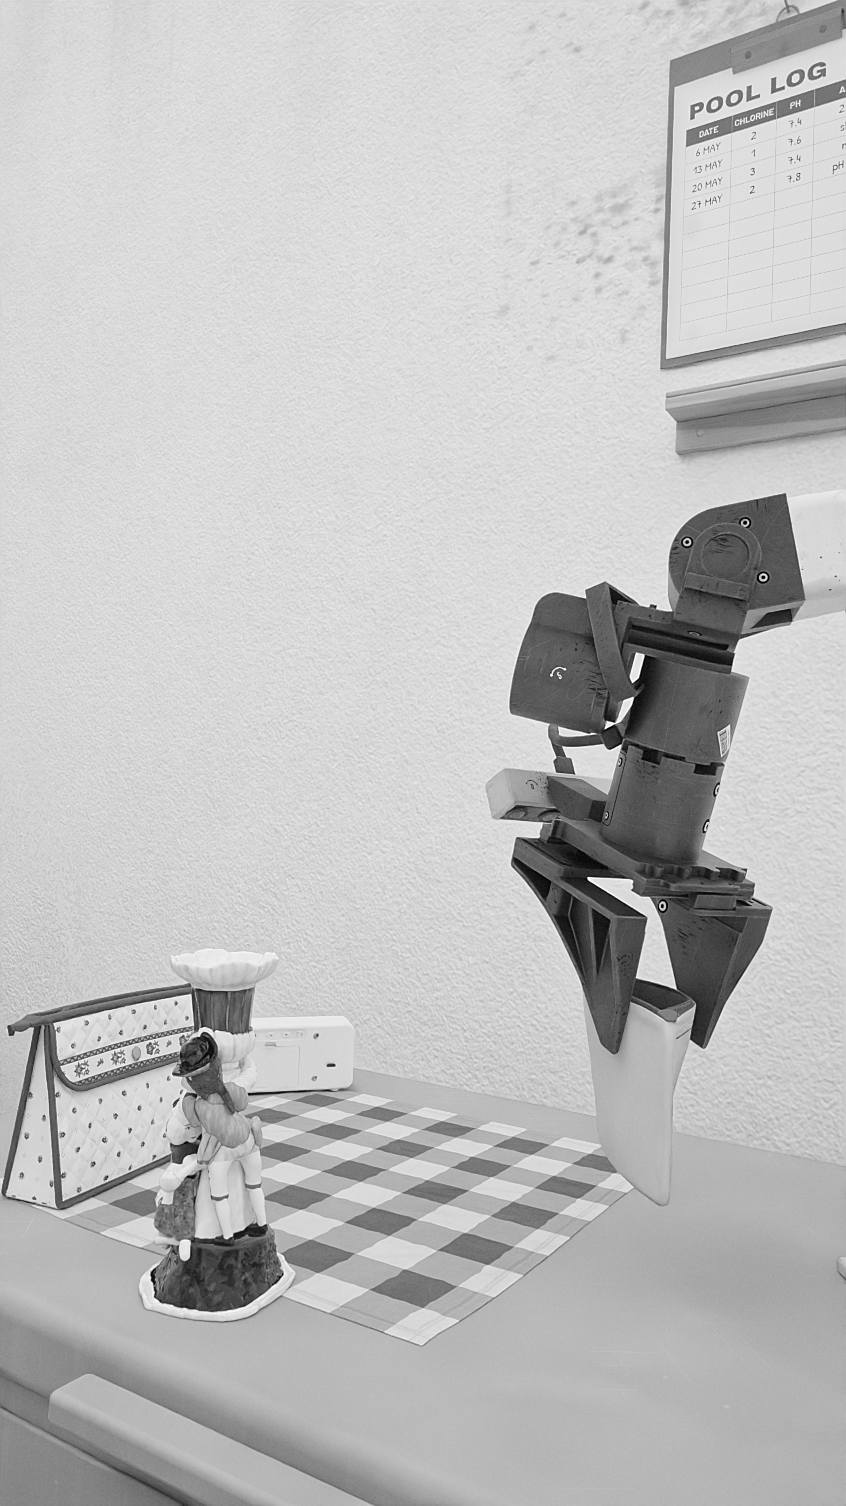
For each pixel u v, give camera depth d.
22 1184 0.656
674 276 1.027
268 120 1.345
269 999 1.230
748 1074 0.935
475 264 1.158
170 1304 0.522
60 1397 0.470
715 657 0.560
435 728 1.138
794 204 0.970
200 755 1.320
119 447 1.447
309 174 1.300
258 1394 0.451
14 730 1.519
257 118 1.356
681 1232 0.657
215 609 1.326
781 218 0.975
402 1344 0.500
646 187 1.056
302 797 1.228
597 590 0.563
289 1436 0.432
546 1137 0.845
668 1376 0.481
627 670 0.565
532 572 1.090
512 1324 0.525
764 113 0.992
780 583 0.533
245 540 1.308
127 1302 0.530
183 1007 0.778
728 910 0.558
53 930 1.439
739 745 0.962
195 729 1.328
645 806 0.557
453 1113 0.902
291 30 1.336
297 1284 0.557
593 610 0.561
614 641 0.549
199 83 1.420
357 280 1.246
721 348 0.997
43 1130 0.656
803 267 0.961
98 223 1.510
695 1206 0.705
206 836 1.303
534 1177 0.746
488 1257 0.603
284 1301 0.539
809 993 0.913
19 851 1.491
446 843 1.119
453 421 1.157
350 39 1.282
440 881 1.119
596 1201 0.703
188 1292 0.524
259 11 1.370
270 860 1.246
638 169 1.063
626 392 1.050
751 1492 0.399
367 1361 0.482
